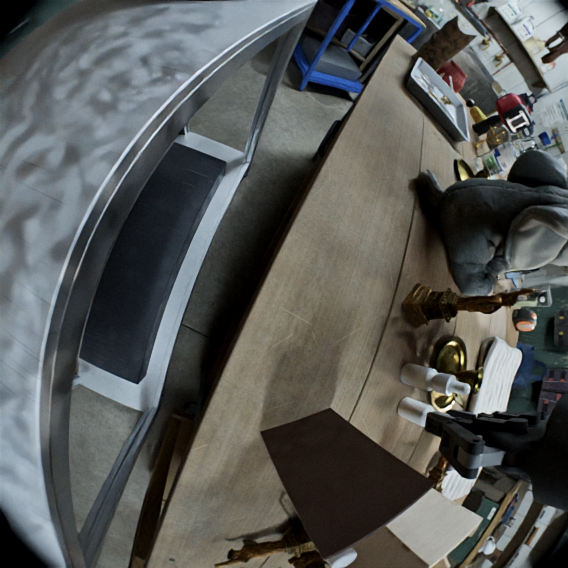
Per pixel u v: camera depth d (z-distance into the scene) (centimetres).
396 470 8.8
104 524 13.3
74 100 8.7
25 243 7.4
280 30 22.6
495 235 19.1
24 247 7.4
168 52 12.1
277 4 18.8
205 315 87.3
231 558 10.1
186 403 75.0
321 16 103.5
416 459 22.1
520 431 7.3
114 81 10.2
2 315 6.1
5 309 6.3
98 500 17.2
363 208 22.2
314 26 115.3
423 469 22.7
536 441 5.6
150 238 60.5
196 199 67.4
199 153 69.0
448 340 24.4
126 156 11.1
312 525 6.3
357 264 20.9
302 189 84.8
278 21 19.0
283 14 18.6
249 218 99.4
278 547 11.9
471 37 25.6
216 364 65.4
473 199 20.2
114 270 54.9
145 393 61.4
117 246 55.9
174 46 12.4
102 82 9.7
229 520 12.8
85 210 9.5
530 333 116.0
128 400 58.3
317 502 7.7
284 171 109.3
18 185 7.0
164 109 12.3
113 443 61.3
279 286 17.7
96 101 9.6
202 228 76.8
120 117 10.6
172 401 76.6
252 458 14.9
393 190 24.7
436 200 25.3
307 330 18.2
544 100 81.9
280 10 18.7
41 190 8.0
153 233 61.0
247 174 99.8
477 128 47.3
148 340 56.9
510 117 33.5
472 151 42.4
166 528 10.2
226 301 91.4
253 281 73.4
